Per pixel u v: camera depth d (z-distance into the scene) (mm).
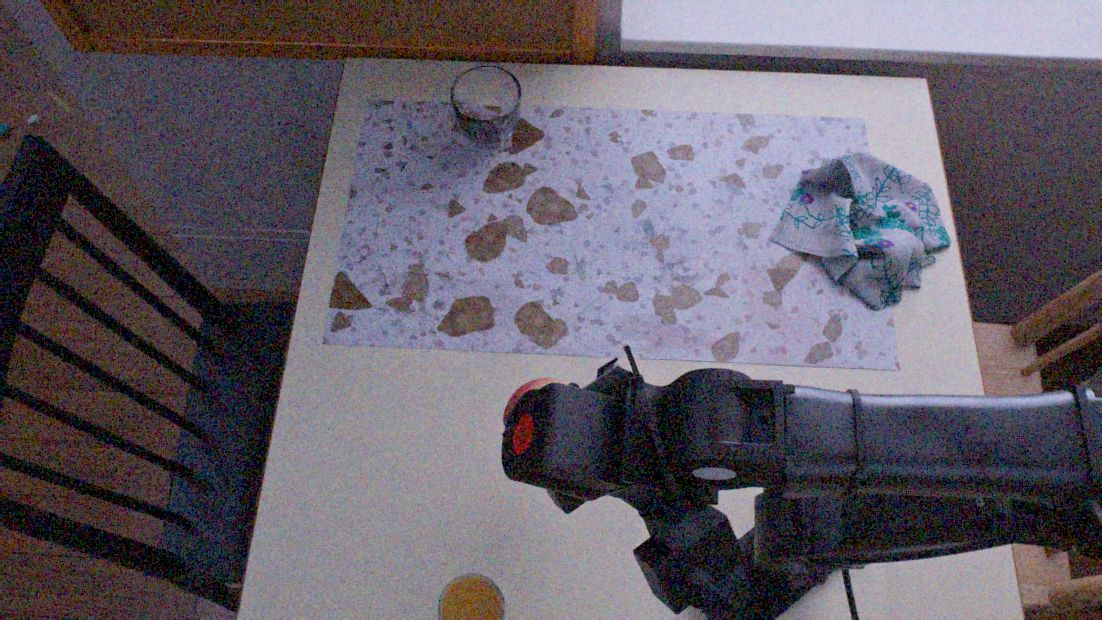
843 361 913
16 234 868
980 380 902
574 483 542
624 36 1080
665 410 552
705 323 934
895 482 478
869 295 939
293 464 872
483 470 867
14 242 866
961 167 1305
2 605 1527
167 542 1125
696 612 805
